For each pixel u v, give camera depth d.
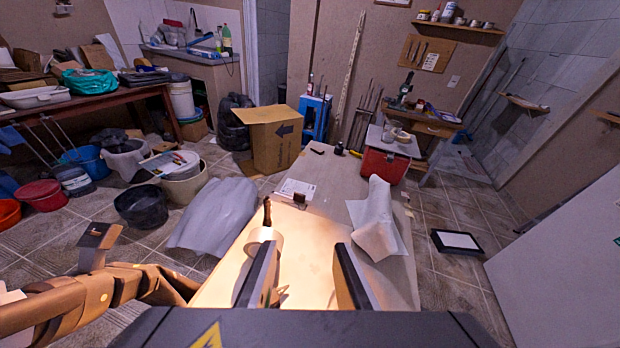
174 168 1.510
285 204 0.795
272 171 2.143
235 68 2.468
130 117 2.428
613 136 1.521
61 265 1.210
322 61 2.299
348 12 1.973
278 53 3.554
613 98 1.594
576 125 1.806
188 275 1.254
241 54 2.448
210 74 2.188
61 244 1.308
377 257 0.625
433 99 2.140
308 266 0.600
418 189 2.287
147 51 2.300
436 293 1.358
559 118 1.943
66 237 1.348
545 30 2.510
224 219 1.405
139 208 1.436
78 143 1.842
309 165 1.036
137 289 0.369
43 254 1.246
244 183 1.703
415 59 1.992
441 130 1.904
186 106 2.293
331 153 1.163
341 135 2.738
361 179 0.995
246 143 2.394
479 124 3.295
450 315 0.054
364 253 0.663
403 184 1.005
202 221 1.367
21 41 1.548
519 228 1.880
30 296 0.229
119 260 1.274
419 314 0.053
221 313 0.051
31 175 1.740
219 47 2.378
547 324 1.021
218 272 0.555
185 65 2.232
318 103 2.020
